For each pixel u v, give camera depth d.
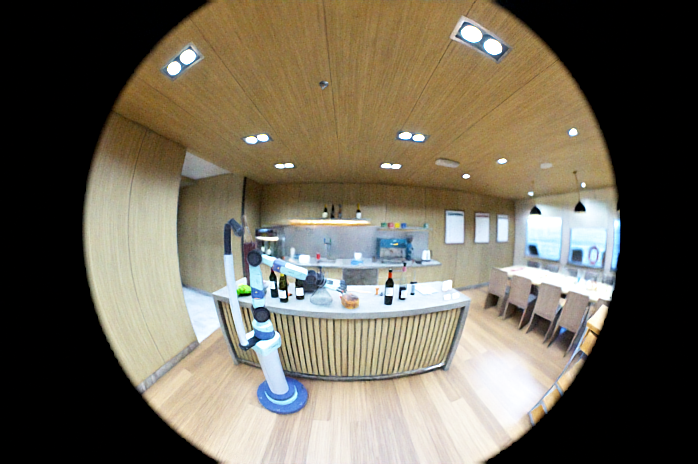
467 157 1.694
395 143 1.649
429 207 3.453
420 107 0.988
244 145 1.515
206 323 1.697
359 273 2.779
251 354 1.208
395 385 1.139
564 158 0.669
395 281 2.793
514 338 1.232
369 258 3.420
